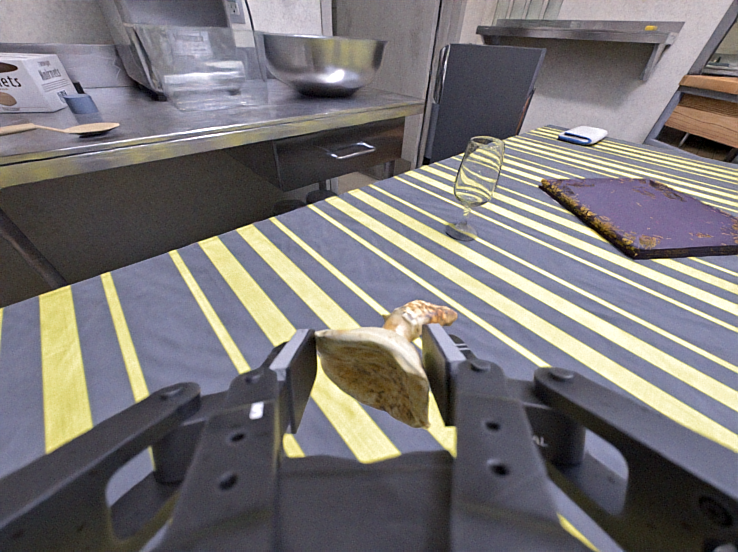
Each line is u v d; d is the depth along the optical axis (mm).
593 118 1582
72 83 689
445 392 85
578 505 62
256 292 364
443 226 512
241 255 421
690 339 337
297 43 697
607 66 1458
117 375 271
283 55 730
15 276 913
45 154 425
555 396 65
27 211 859
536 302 374
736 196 684
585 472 65
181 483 67
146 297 349
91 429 58
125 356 287
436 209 562
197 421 67
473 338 324
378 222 513
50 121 539
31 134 476
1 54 577
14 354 283
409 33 1819
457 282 397
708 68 3541
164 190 1075
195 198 1163
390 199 586
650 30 1190
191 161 1087
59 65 626
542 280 409
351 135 808
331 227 493
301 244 450
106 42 800
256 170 826
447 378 85
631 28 1345
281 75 789
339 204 559
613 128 1539
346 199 577
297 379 90
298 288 373
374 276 399
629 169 800
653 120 1419
